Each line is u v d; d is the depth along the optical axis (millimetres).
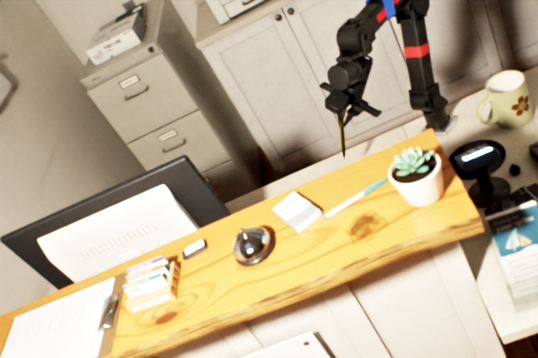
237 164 3005
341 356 1485
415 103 1712
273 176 3353
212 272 1248
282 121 3023
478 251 1410
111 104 2730
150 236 1540
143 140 2852
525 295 1274
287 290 1116
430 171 1073
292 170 3283
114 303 1309
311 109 2993
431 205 1101
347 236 1143
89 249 1553
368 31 1447
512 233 1197
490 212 1396
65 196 2570
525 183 1492
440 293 1374
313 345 1409
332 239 1156
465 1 2717
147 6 3025
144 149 2881
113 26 2764
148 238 1544
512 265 1235
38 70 2791
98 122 3152
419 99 1700
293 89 2921
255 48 2784
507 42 2841
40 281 2187
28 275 2139
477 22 2773
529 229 1190
